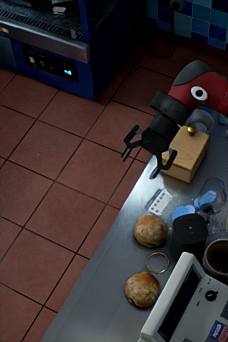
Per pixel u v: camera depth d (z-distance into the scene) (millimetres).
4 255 2707
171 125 1523
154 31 3433
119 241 1744
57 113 3176
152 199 1818
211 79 1500
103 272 1690
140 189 1843
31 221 2805
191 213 1632
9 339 2471
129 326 1592
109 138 3062
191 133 1826
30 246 2729
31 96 3257
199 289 1520
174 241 1629
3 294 2595
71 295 1653
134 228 1766
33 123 3146
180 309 1455
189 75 1506
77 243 2726
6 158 3024
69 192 2887
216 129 1962
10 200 2878
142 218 1735
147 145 1555
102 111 3167
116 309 1622
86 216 2806
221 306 1506
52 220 2802
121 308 1623
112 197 2858
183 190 1833
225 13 3042
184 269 1464
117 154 3001
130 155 2994
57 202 2858
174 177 1862
